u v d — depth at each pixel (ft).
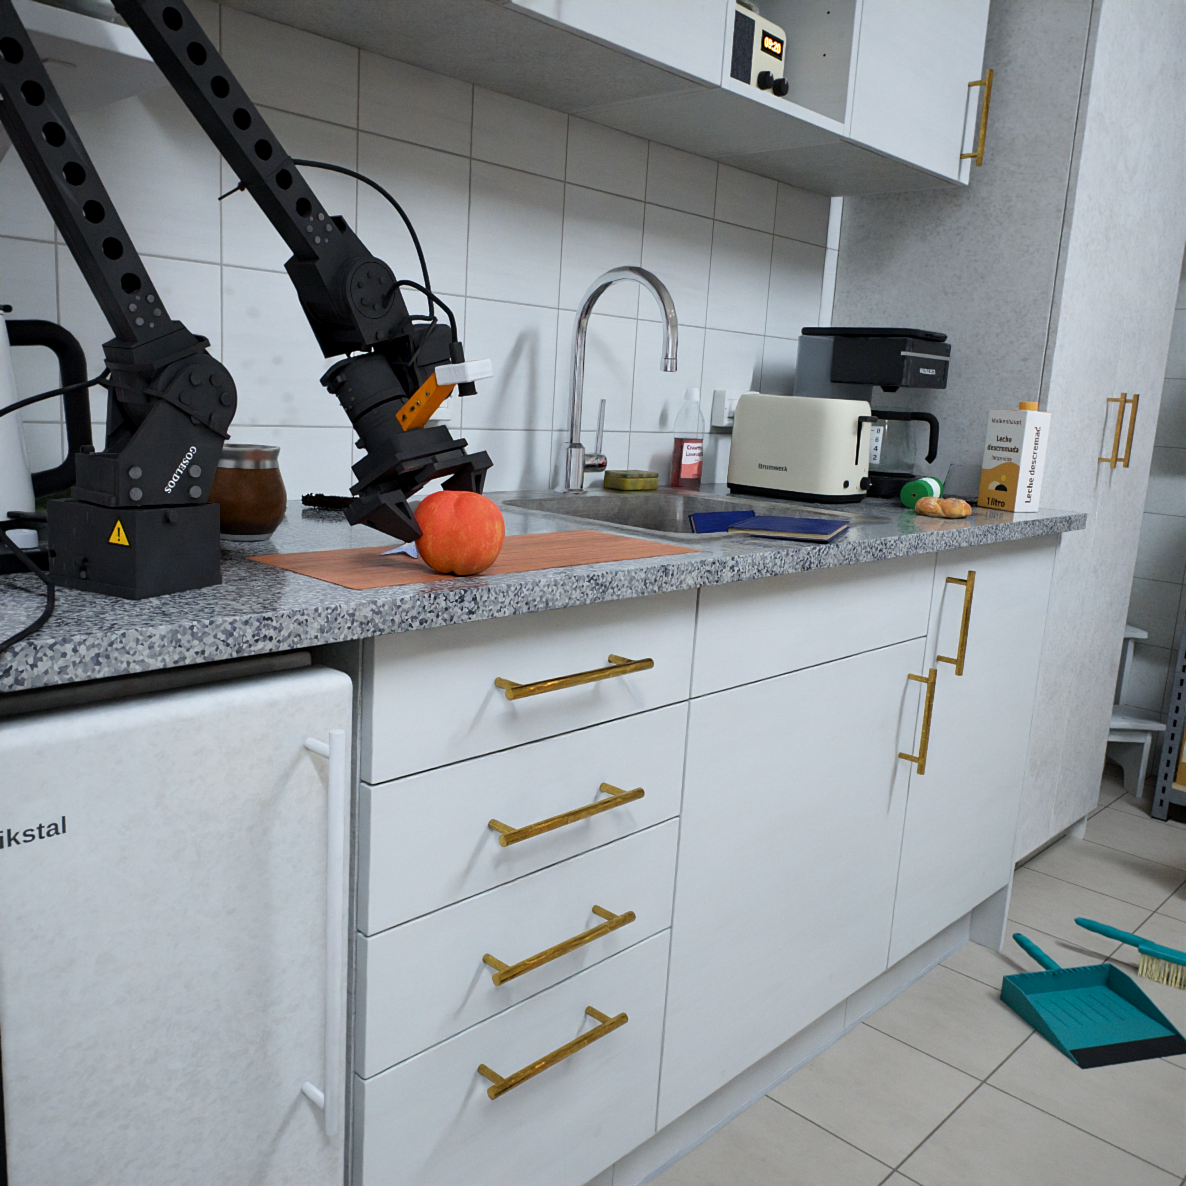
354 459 5.092
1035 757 7.809
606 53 4.579
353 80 4.750
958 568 5.690
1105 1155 5.271
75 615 2.461
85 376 3.367
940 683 5.775
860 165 6.450
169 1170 2.684
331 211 4.782
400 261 5.088
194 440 2.742
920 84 6.236
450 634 3.203
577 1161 4.126
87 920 2.417
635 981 4.200
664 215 6.361
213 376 2.743
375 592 2.921
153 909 2.530
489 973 3.583
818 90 5.836
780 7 5.946
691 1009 4.530
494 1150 3.758
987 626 6.102
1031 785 7.850
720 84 4.984
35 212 3.921
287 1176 2.960
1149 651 10.862
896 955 5.971
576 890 3.840
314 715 2.764
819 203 7.487
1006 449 6.390
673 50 4.709
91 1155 2.523
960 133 6.673
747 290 7.065
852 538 4.685
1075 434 7.288
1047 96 6.673
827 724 4.956
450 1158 3.600
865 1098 5.595
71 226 2.538
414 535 3.143
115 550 2.662
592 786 3.804
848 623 4.936
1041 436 6.327
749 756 4.519
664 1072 4.463
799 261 7.433
